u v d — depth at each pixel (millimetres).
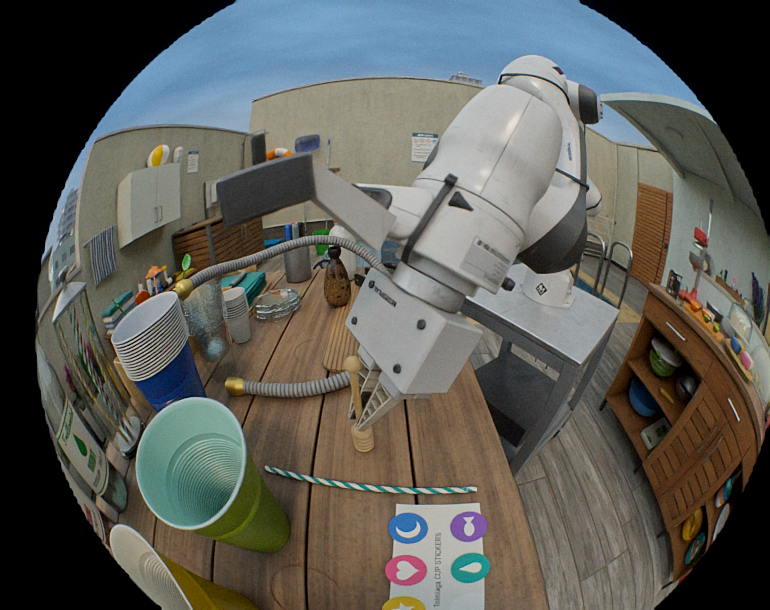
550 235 209
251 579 96
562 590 374
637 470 731
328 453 234
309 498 192
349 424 268
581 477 835
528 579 111
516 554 138
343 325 427
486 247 142
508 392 898
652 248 3091
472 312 699
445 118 3115
